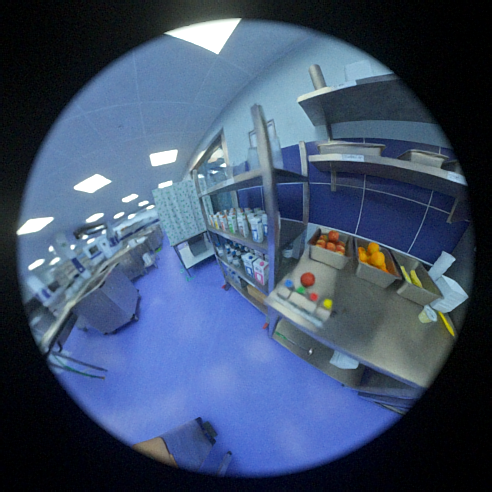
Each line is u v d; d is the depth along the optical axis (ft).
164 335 2.644
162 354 1.895
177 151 4.196
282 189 2.544
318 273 1.363
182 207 4.481
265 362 1.931
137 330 2.455
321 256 1.480
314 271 1.420
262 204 3.377
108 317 1.537
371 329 0.394
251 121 1.725
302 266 1.579
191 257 6.777
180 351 2.192
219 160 8.467
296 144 1.518
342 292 0.950
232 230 2.228
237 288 3.906
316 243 1.834
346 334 0.520
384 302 0.500
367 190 0.949
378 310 0.489
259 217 2.189
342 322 0.646
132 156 2.188
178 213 4.431
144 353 1.650
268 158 0.797
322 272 1.356
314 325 0.756
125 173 3.000
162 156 3.898
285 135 1.521
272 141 1.824
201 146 4.106
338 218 1.742
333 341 0.531
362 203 1.151
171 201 3.980
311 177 1.780
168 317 3.477
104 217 6.185
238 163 3.131
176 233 4.689
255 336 2.791
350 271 1.175
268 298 1.207
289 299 1.007
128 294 3.127
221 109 1.824
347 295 0.882
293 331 2.244
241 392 1.133
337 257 1.235
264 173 0.922
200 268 6.739
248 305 3.997
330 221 1.936
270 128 1.599
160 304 4.114
